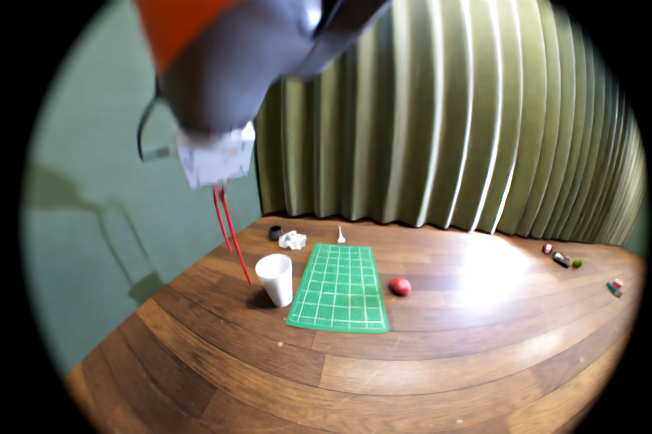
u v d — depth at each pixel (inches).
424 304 16.38
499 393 4.89
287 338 12.72
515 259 22.16
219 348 10.23
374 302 17.23
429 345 11.38
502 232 35.69
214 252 25.20
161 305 12.20
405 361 10.34
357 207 38.47
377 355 11.24
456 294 17.05
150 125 10.73
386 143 30.93
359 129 30.24
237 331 12.45
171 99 2.46
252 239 30.88
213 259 23.20
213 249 26.09
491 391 5.39
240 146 6.91
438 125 27.04
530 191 26.68
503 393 4.70
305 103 31.60
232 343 11.09
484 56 16.33
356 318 15.20
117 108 5.77
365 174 36.39
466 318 13.27
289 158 34.78
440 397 6.65
